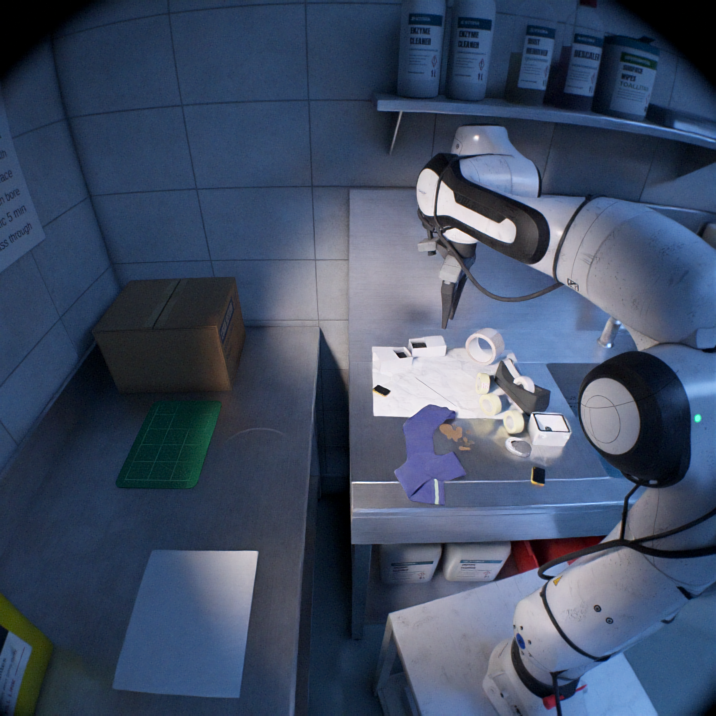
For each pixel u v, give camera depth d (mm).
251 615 657
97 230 1071
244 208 1066
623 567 404
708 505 315
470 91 771
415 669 751
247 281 1207
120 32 774
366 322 1289
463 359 1188
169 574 700
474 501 829
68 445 922
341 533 1773
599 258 379
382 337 1271
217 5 760
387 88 887
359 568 1039
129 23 764
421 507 812
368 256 1146
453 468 881
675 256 323
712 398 307
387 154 985
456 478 872
